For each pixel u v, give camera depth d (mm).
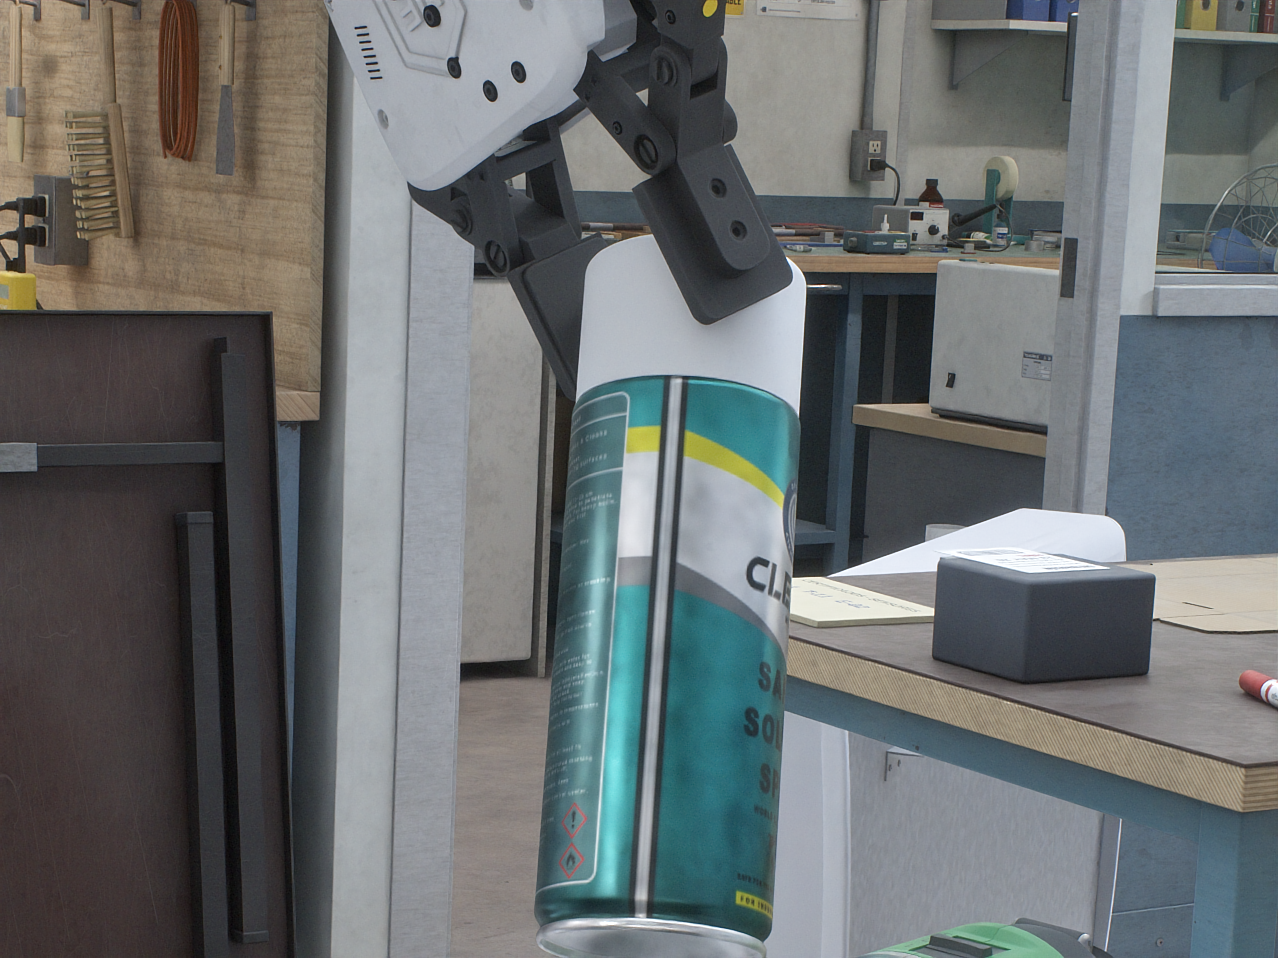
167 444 3556
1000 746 2265
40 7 4322
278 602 3658
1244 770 2001
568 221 881
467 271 3750
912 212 7224
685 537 805
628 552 807
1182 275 4366
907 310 7726
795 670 2420
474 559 6547
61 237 4211
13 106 4330
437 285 3733
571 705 807
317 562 3793
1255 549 4488
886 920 3123
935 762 3216
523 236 872
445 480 3785
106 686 3562
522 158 868
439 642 3821
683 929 782
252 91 3773
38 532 3514
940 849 3267
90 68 4190
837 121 7521
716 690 797
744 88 7370
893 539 4994
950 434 4837
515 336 6503
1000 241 7434
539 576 6653
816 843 2949
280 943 3686
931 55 7628
